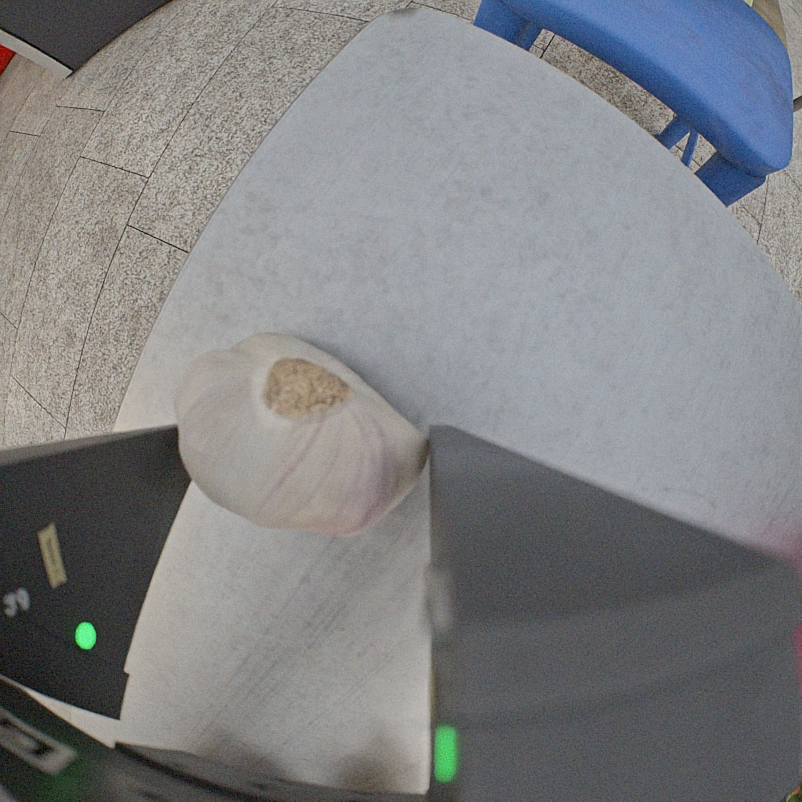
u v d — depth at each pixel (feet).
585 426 0.436
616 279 0.407
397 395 0.444
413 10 0.362
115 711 0.177
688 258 0.394
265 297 0.436
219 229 0.427
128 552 0.245
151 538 0.278
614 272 0.406
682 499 0.441
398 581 0.480
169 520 0.308
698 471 0.434
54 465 0.181
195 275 0.437
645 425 0.431
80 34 1.471
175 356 0.453
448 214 0.410
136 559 0.254
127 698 0.590
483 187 0.402
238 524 0.482
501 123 0.387
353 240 0.421
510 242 0.410
